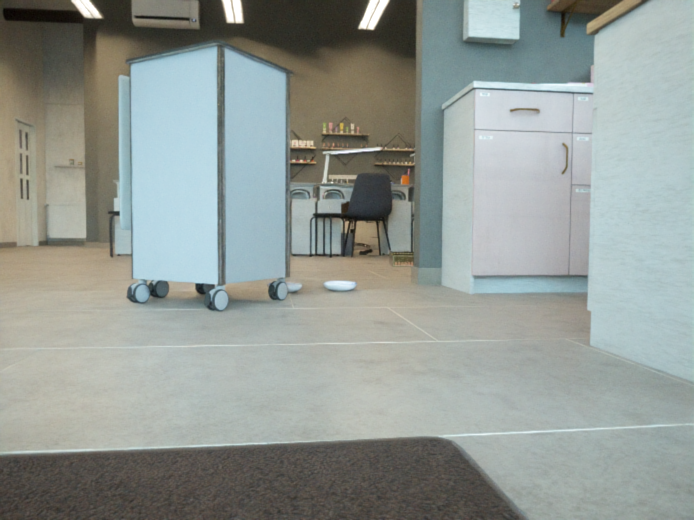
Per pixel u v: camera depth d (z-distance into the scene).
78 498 0.528
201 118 1.860
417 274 2.846
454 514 0.503
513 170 2.413
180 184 1.921
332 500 0.530
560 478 0.608
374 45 8.522
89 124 8.396
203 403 0.867
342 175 8.561
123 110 2.110
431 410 0.841
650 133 1.118
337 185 6.117
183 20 8.026
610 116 1.252
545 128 2.420
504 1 2.743
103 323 1.605
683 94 1.026
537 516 0.526
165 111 1.941
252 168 1.980
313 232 6.122
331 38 8.434
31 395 0.899
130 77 2.014
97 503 0.519
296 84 8.407
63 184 9.800
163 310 1.876
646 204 1.131
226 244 1.876
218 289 1.861
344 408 0.848
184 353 1.221
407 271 3.814
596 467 0.636
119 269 3.832
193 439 0.717
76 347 1.273
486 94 2.378
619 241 1.221
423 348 1.290
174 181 1.934
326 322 1.652
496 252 2.424
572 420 0.797
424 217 2.835
